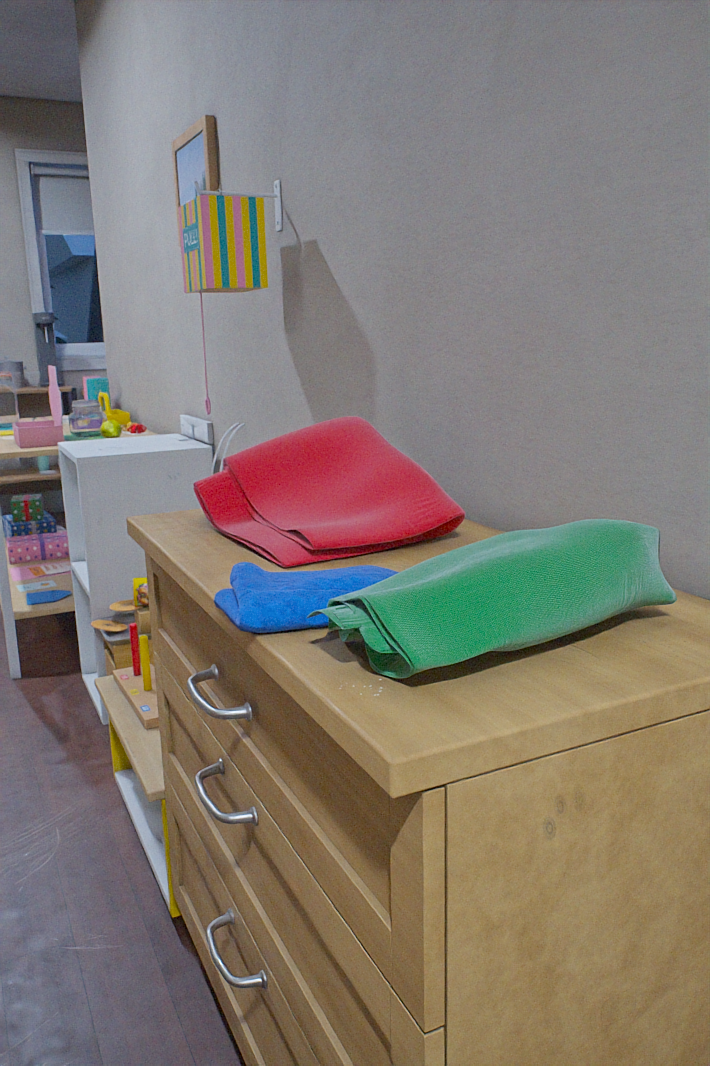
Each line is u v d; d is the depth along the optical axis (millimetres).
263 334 1979
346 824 743
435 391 1319
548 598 727
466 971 634
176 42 2316
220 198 1662
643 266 906
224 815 970
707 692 688
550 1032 688
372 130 1399
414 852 608
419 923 615
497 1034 661
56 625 3293
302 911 885
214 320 2310
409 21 1259
